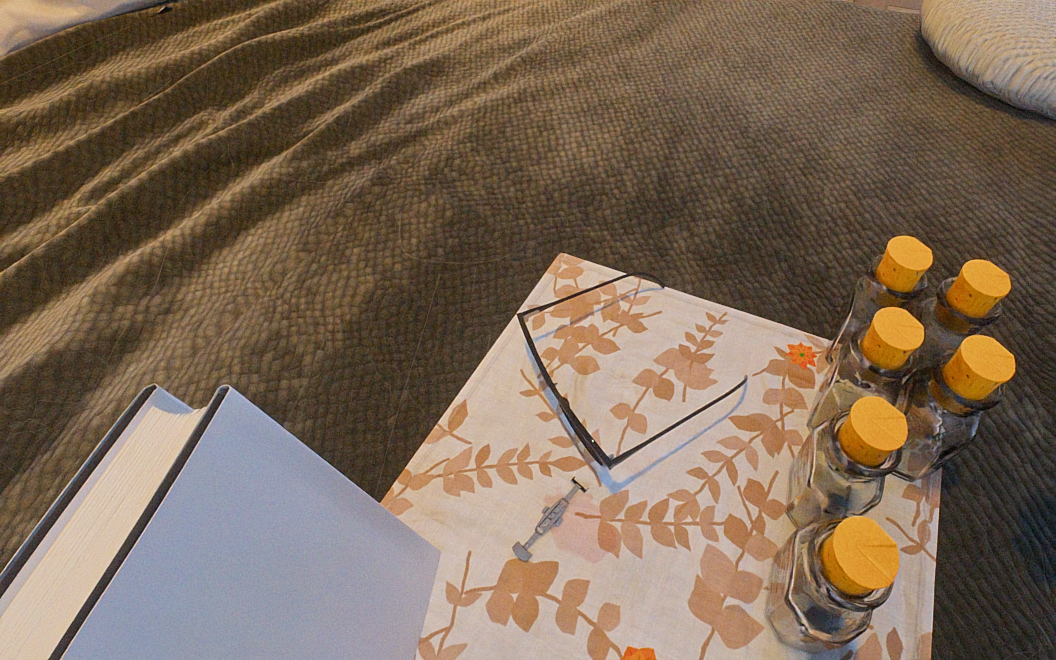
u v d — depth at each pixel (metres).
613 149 0.585
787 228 0.504
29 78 0.677
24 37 0.691
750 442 0.368
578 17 0.796
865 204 0.525
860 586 0.211
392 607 0.261
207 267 0.482
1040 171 0.548
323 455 0.365
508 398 0.391
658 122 0.617
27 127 0.608
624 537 0.329
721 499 0.343
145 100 0.657
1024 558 0.319
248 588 0.166
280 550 0.179
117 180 0.560
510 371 0.406
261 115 0.601
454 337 0.428
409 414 0.384
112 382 0.406
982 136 0.595
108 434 0.148
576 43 0.749
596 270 0.471
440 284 0.462
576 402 0.389
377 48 0.743
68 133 0.613
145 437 0.149
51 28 0.704
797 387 0.395
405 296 0.453
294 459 0.185
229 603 0.159
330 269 0.476
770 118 0.623
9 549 0.329
